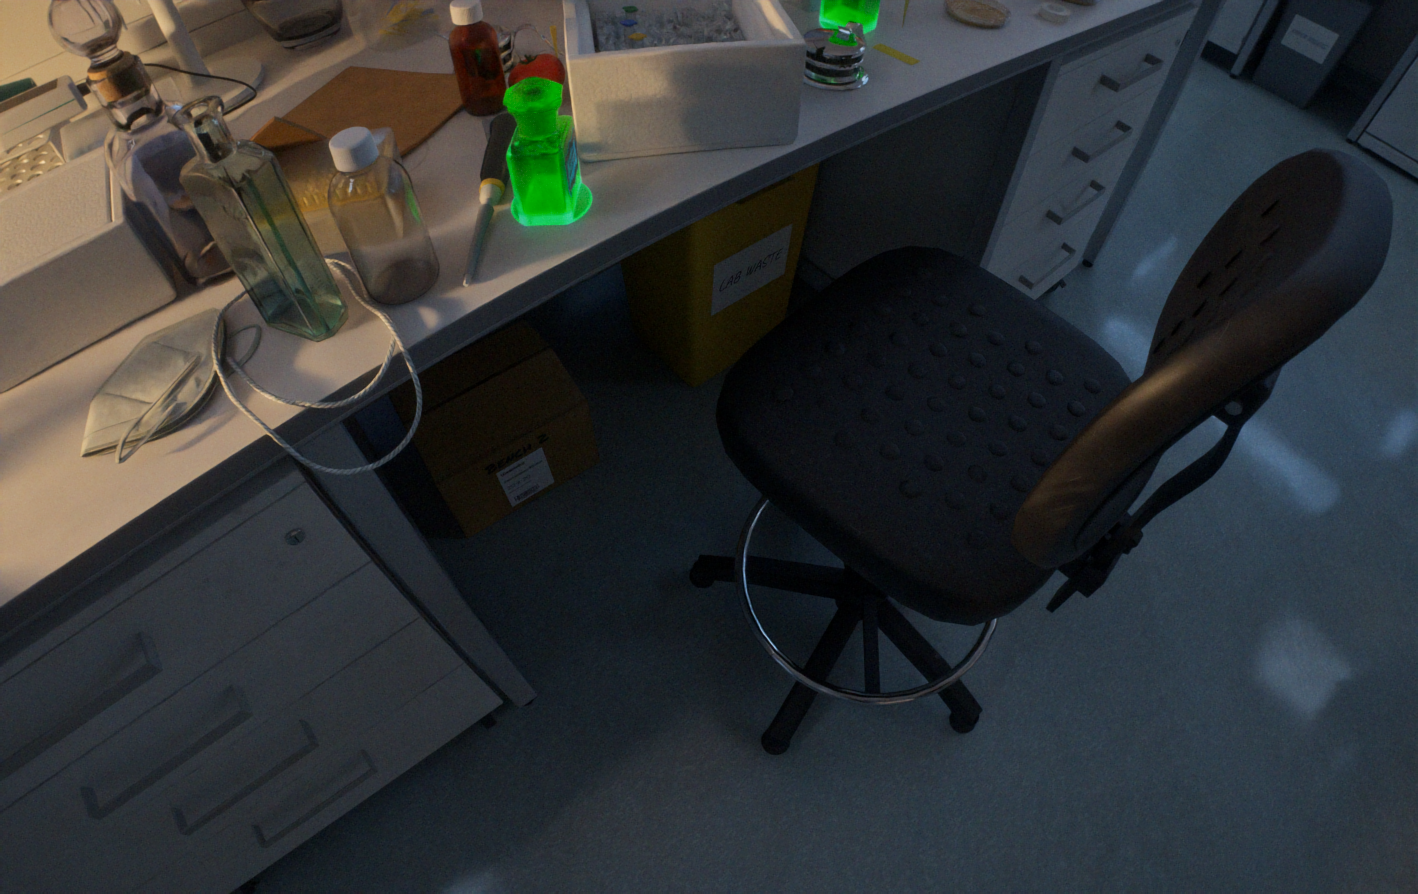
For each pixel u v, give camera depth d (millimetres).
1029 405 783
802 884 1053
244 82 732
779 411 765
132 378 469
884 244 1473
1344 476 1491
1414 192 2281
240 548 539
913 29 804
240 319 516
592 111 575
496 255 550
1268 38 2971
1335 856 1018
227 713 660
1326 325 335
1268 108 2578
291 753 796
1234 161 2290
